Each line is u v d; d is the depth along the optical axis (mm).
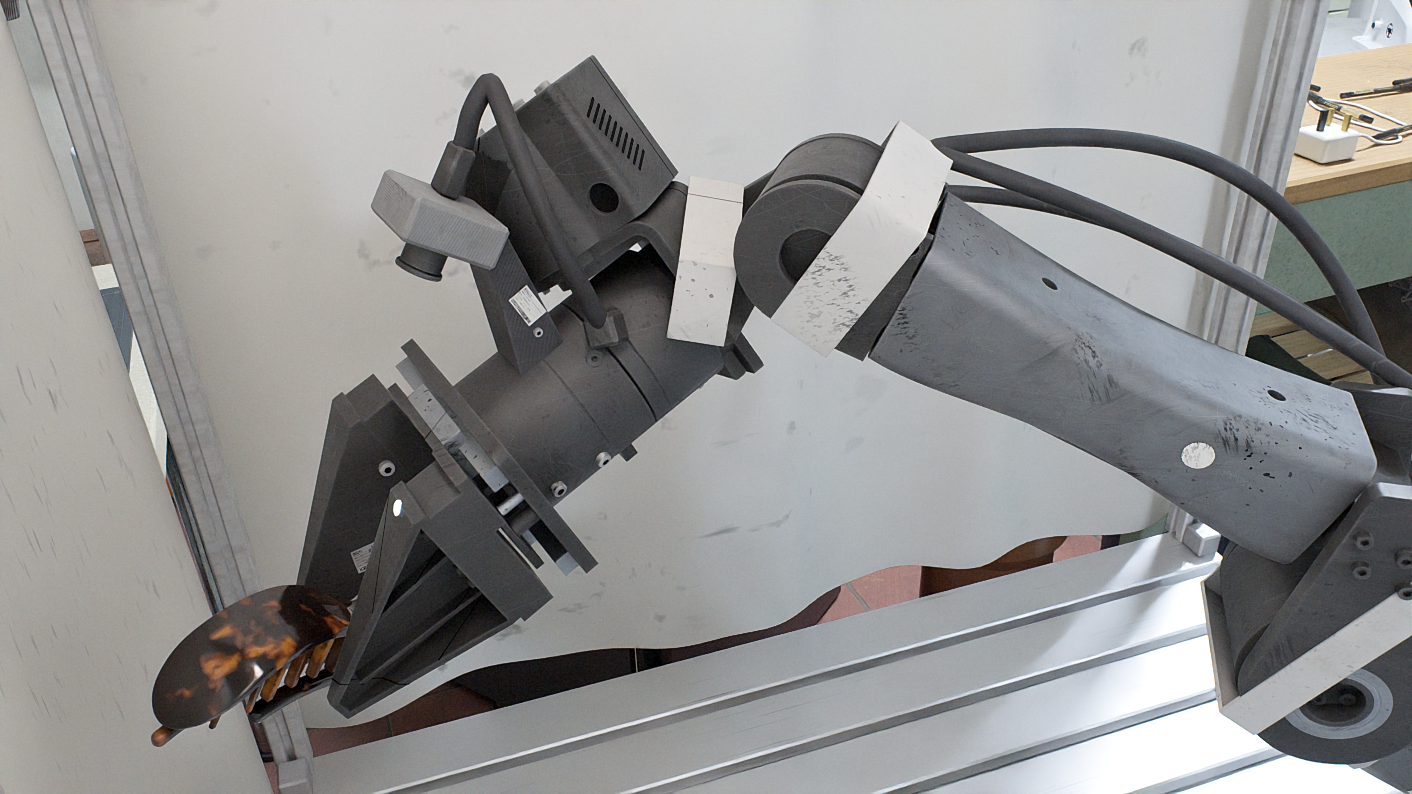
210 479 598
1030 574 862
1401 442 435
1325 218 1209
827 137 428
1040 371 394
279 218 583
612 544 759
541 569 760
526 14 578
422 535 406
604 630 798
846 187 393
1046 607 830
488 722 751
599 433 434
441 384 431
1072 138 444
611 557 765
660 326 434
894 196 389
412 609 426
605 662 1527
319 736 1715
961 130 697
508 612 423
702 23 596
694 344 440
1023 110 691
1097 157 739
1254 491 395
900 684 769
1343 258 1250
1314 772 696
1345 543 385
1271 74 714
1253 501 397
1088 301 413
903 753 718
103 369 512
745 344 458
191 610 582
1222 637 475
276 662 390
